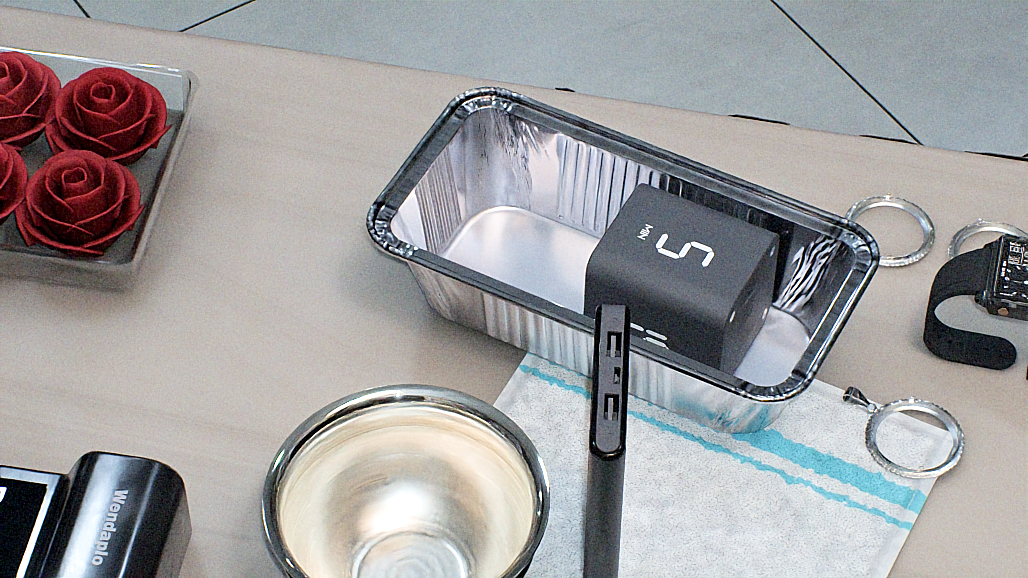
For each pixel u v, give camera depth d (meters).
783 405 1.175
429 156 1.213
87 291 1.236
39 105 1.275
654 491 1.159
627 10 2.655
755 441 1.177
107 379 1.202
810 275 1.202
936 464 1.169
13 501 1.113
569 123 1.227
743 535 1.144
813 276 1.202
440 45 2.621
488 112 1.236
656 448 1.174
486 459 1.130
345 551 1.131
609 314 1.043
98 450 1.175
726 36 2.631
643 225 1.175
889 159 1.293
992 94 2.580
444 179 1.226
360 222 1.265
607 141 1.220
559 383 1.198
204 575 1.132
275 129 1.305
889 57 2.613
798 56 2.613
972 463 1.173
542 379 1.199
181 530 1.117
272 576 1.132
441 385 1.200
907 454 1.172
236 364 1.208
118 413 1.189
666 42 2.625
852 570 1.132
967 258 1.179
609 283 1.163
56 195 1.233
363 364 1.208
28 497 1.114
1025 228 1.264
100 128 1.254
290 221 1.265
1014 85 2.588
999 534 1.148
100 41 1.345
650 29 2.637
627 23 2.643
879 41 2.628
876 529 1.146
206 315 1.227
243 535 1.146
